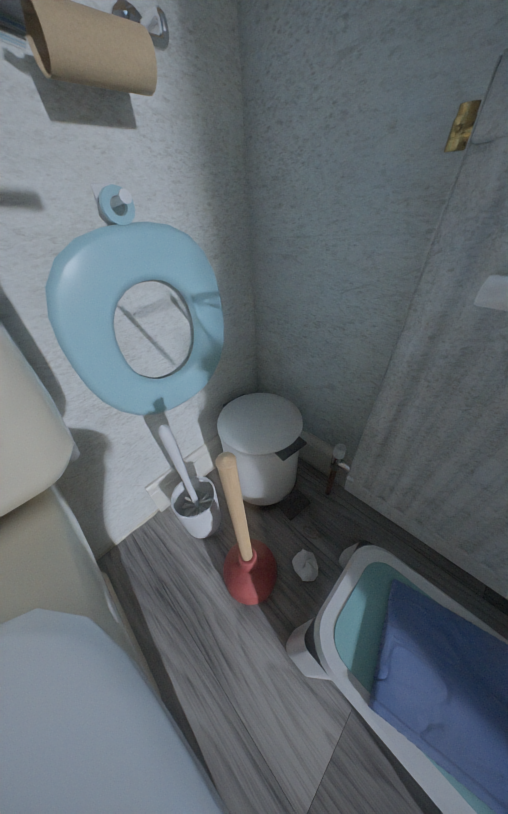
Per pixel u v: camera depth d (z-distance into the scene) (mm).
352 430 581
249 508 667
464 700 305
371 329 428
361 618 375
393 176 310
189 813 98
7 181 262
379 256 364
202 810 99
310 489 698
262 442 500
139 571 571
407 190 308
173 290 443
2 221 271
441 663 329
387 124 291
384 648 341
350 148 326
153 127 327
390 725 300
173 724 121
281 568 557
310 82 321
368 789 347
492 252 219
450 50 237
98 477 500
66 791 101
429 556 556
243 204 468
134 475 567
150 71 242
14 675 128
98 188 312
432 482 383
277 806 342
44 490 261
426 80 256
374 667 336
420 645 343
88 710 117
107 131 299
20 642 138
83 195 308
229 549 594
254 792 351
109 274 330
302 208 407
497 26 215
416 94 265
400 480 427
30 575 200
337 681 331
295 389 651
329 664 342
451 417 314
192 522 541
